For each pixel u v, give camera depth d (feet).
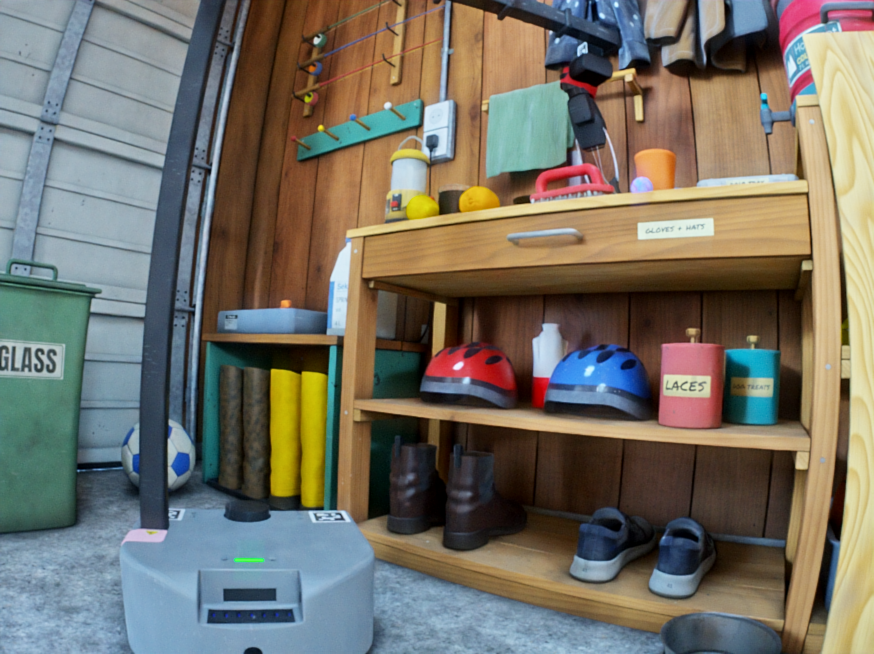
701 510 3.468
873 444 1.543
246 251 6.771
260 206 6.703
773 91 3.309
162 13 5.232
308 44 6.501
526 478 4.294
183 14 5.571
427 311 4.997
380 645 2.277
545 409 3.288
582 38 3.001
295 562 1.984
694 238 2.469
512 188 4.570
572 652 2.247
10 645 1.577
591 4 3.789
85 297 3.284
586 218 2.811
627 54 3.732
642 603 2.450
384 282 3.894
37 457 2.987
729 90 3.508
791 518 2.922
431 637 2.391
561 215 2.898
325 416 4.238
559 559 3.098
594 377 2.876
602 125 3.208
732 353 2.857
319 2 6.491
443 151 4.869
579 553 2.792
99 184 4.969
